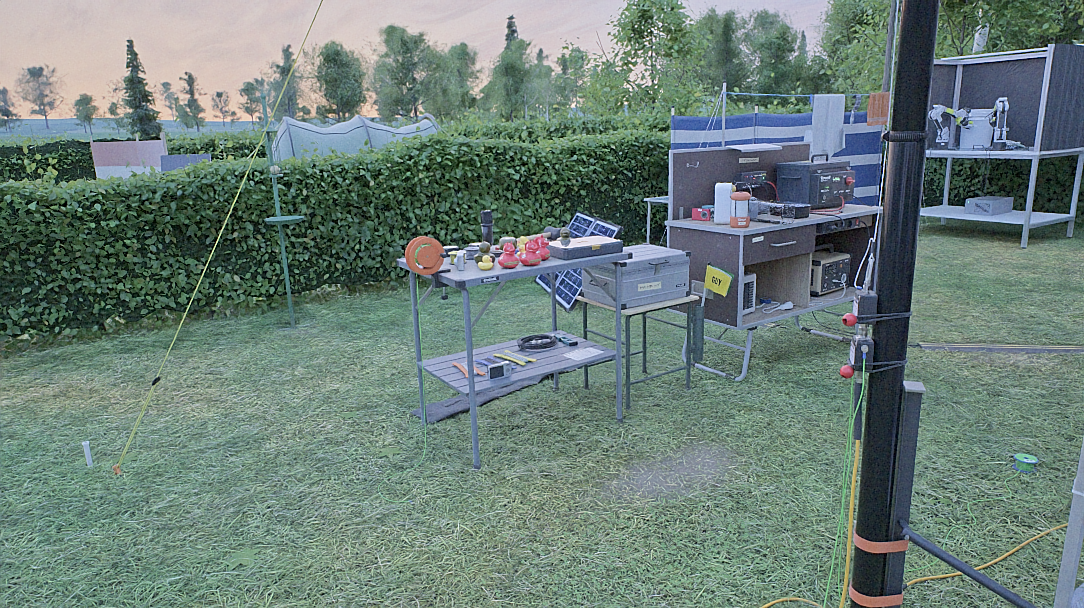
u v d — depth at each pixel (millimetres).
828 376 3341
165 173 4319
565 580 1894
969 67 7180
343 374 3607
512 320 4429
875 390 1430
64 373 3772
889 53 8292
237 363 3834
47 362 3954
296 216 4304
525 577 1894
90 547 2149
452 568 1973
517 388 3281
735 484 2370
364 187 4848
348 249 4942
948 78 7221
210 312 4622
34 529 2247
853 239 3757
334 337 4267
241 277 4628
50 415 3203
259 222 4612
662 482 2409
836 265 3656
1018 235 6772
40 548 2154
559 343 3000
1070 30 33974
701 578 1890
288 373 3562
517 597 1828
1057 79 5888
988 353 3581
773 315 3311
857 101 6592
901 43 1277
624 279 2891
